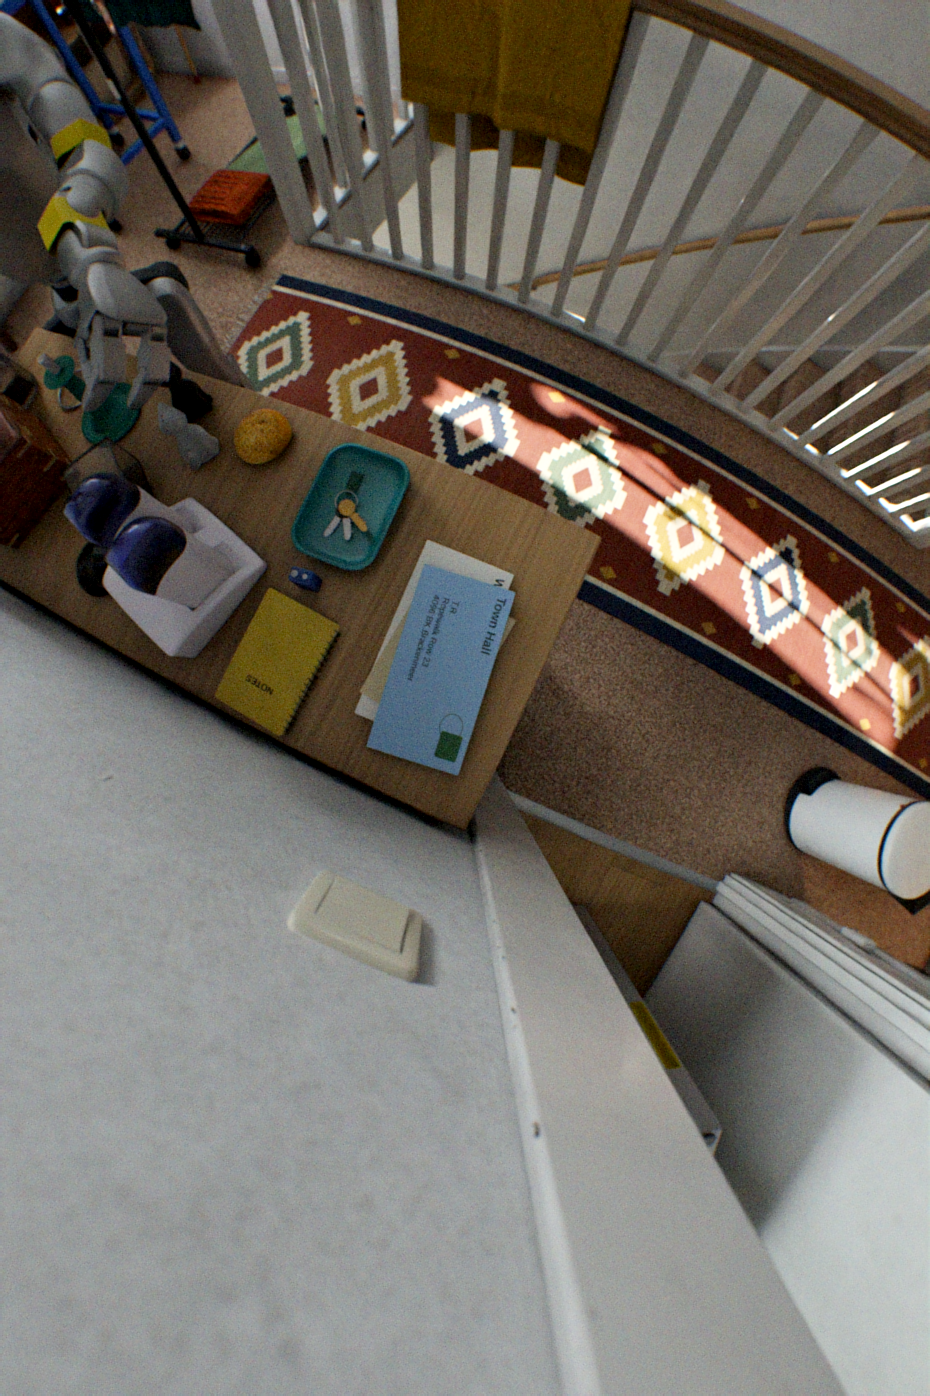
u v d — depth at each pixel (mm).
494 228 1096
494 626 564
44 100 306
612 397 1377
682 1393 66
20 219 429
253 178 1235
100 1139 95
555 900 463
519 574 577
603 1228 115
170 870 247
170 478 579
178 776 371
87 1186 81
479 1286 95
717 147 643
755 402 1276
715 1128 514
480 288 1359
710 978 1134
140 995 155
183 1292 69
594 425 1376
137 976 163
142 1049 133
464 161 908
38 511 566
